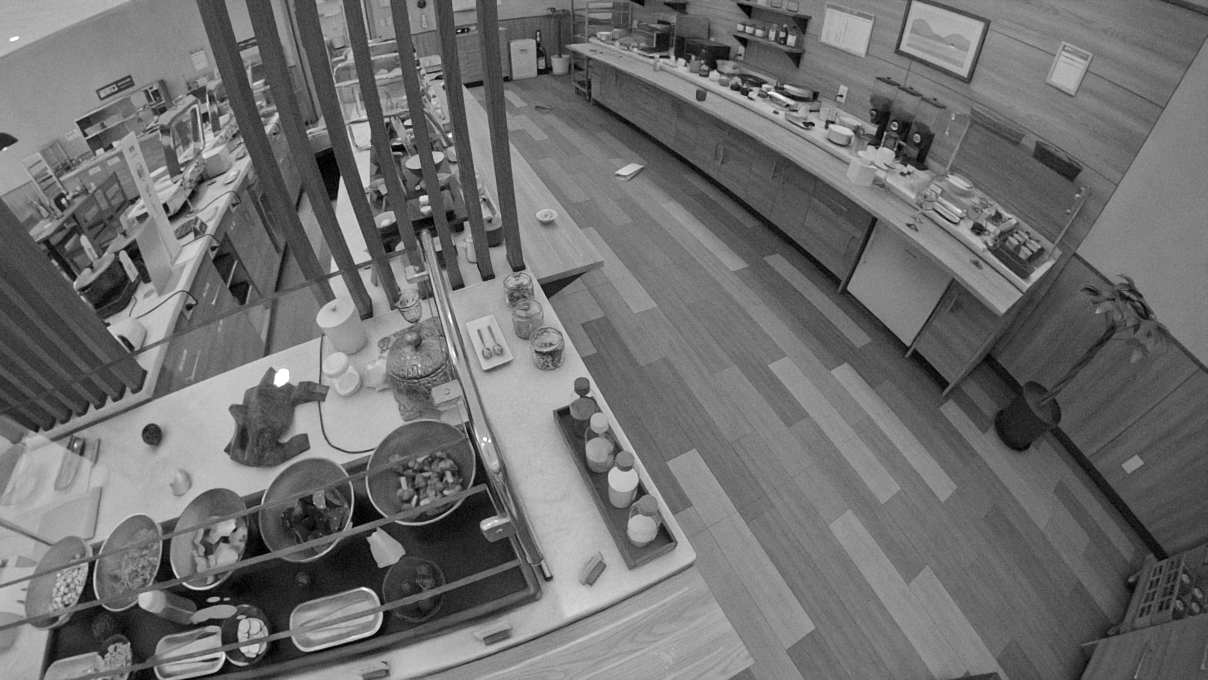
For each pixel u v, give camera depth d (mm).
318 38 687
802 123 2407
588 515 866
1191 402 1036
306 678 566
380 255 1132
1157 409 1204
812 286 2660
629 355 2224
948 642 1184
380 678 594
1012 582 1300
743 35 2977
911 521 1575
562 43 6133
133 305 1196
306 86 4749
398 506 779
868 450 1838
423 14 4895
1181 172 911
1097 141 1228
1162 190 1011
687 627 745
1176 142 893
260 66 4182
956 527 1528
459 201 1586
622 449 933
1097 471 1553
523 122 4556
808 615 1345
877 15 2072
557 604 735
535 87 5637
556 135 4258
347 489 785
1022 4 1272
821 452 1840
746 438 1897
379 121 889
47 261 600
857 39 2289
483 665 678
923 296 2058
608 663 696
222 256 1861
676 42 3486
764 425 1945
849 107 2607
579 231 1664
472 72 5549
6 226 473
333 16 7180
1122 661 760
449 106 978
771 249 2923
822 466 1790
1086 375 1581
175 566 547
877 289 2353
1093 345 1327
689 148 3578
